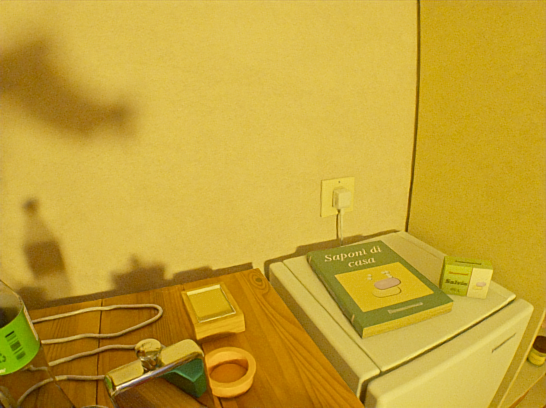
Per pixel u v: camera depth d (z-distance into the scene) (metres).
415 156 0.786
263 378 0.388
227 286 0.588
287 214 0.696
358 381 0.395
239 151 0.616
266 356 0.425
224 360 0.406
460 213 0.661
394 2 0.637
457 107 0.622
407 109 0.734
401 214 0.826
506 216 0.553
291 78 0.609
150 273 0.622
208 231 0.641
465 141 0.620
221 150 0.603
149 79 0.517
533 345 0.775
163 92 0.533
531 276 0.509
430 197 0.739
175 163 0.578
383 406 0.355
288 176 0.670
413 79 0.715
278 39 0.576
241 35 0.550
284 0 0.556
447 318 0.475
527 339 0.518
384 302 0.497
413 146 0.774
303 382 0.379
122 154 0.538
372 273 0.579
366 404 0.381
